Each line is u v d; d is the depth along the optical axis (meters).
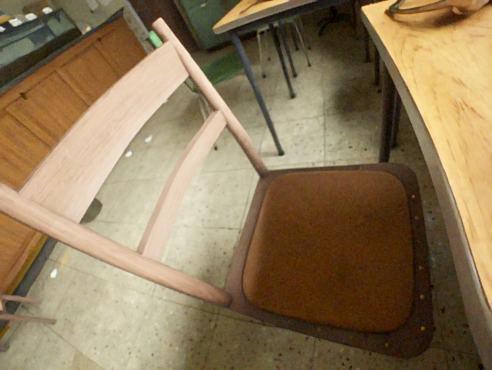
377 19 0.307
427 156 0.155
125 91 0.303
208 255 1.055
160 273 0.298
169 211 0.345
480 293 0.087
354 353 0.604
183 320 0.895
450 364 0.489
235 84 2.141
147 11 3.256
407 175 0.436
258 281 0.422
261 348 0.721
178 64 0.376
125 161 2.076
